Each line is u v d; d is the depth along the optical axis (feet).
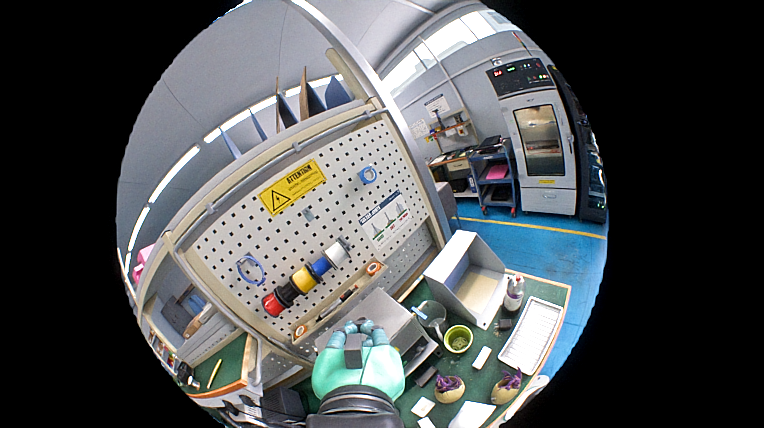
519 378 0.411
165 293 5.739
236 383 0.547
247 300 1.215
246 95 4.040
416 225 2.088
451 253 1.690
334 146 1.484
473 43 2.777
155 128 1.303
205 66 1.433
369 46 4.807
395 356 0.383
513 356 0.720
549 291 0.896
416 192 2.033
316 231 1.492
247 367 0.763
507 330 1.010
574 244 1.877
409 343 1.043
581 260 1.366
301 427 0.545
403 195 1.934
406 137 1.935
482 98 4.547
